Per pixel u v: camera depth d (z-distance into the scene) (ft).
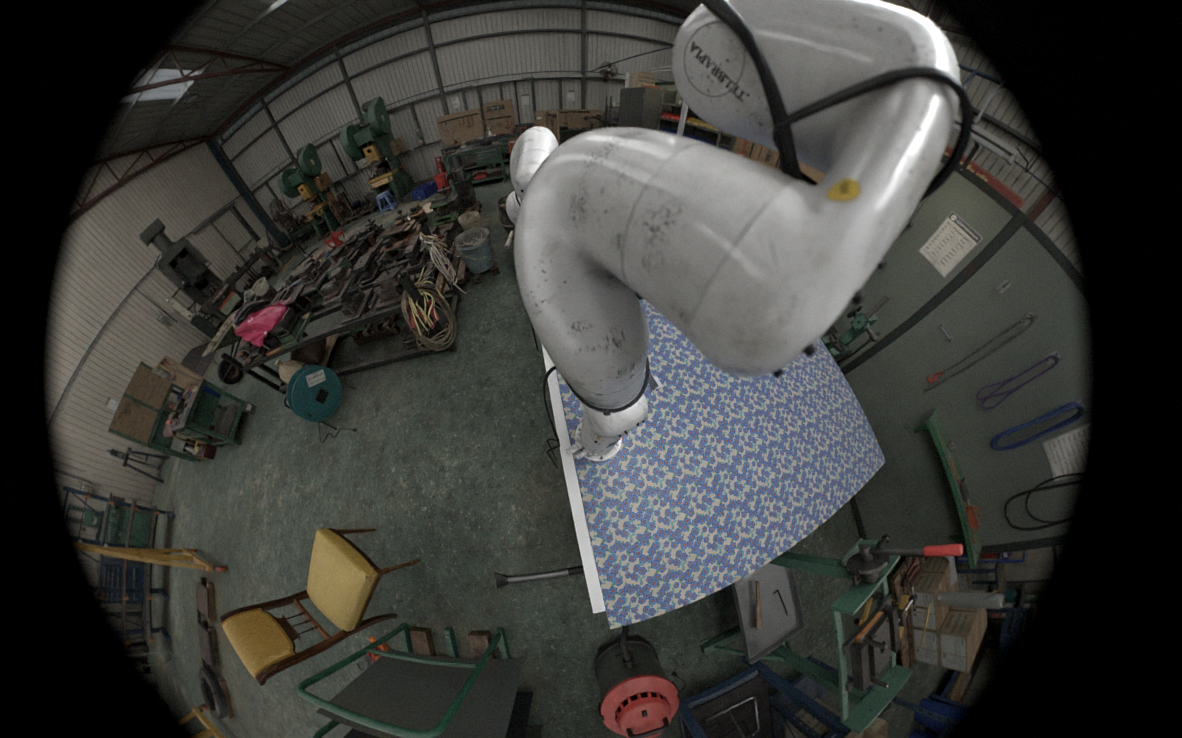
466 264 7.080
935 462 1.458
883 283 2.395
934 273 1.303
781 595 2.144
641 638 2.687
